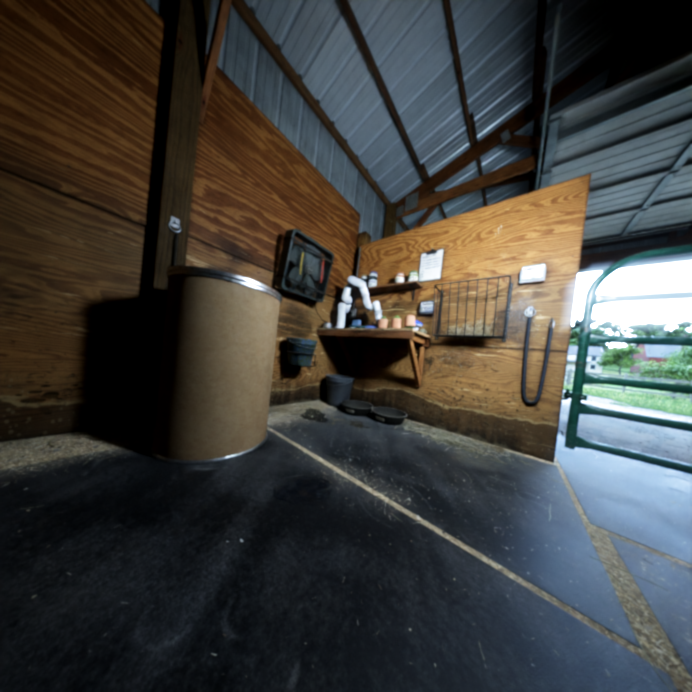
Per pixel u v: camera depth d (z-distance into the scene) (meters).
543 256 1.524
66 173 1.018
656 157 1.994
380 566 0.585
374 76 2.005
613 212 2.684
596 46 2.003
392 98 2.176
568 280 1.435
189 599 0.463
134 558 0.534
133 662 0.366
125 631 0.403
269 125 1.746
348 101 2.167
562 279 1.454
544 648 0.448
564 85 2.113
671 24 1.718
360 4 1.626
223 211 1.548
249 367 1.066
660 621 0.527
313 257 2.003
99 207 1.105
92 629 0.400
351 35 1.762
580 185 1.424
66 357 1.070
